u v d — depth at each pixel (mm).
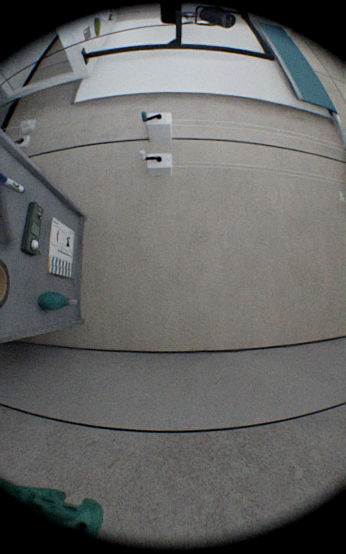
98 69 1145
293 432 324
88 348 1079
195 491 210
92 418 412
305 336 1079
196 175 1149
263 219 1129
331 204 1138
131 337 1084
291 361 797
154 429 387
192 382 664
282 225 1126
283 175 1151
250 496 186
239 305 1095
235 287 1102
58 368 734
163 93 1203
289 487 184
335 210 1135
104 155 1162
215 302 1096
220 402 508
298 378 604
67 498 170
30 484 174
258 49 1180
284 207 1135
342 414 334
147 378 703
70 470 231
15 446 250
